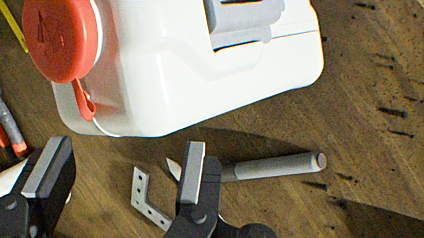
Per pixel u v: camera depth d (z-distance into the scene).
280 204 0.426
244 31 0.242
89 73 0.236
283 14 0.267
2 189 0.630
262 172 0.402
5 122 0.697
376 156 0.329
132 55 0.212
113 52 0.217
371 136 0.324
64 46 0.218
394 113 0.300
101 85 0.233
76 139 0.617
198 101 0.234
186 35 0.210
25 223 0.154
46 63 0.235
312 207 0.400
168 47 0.212
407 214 0.331
